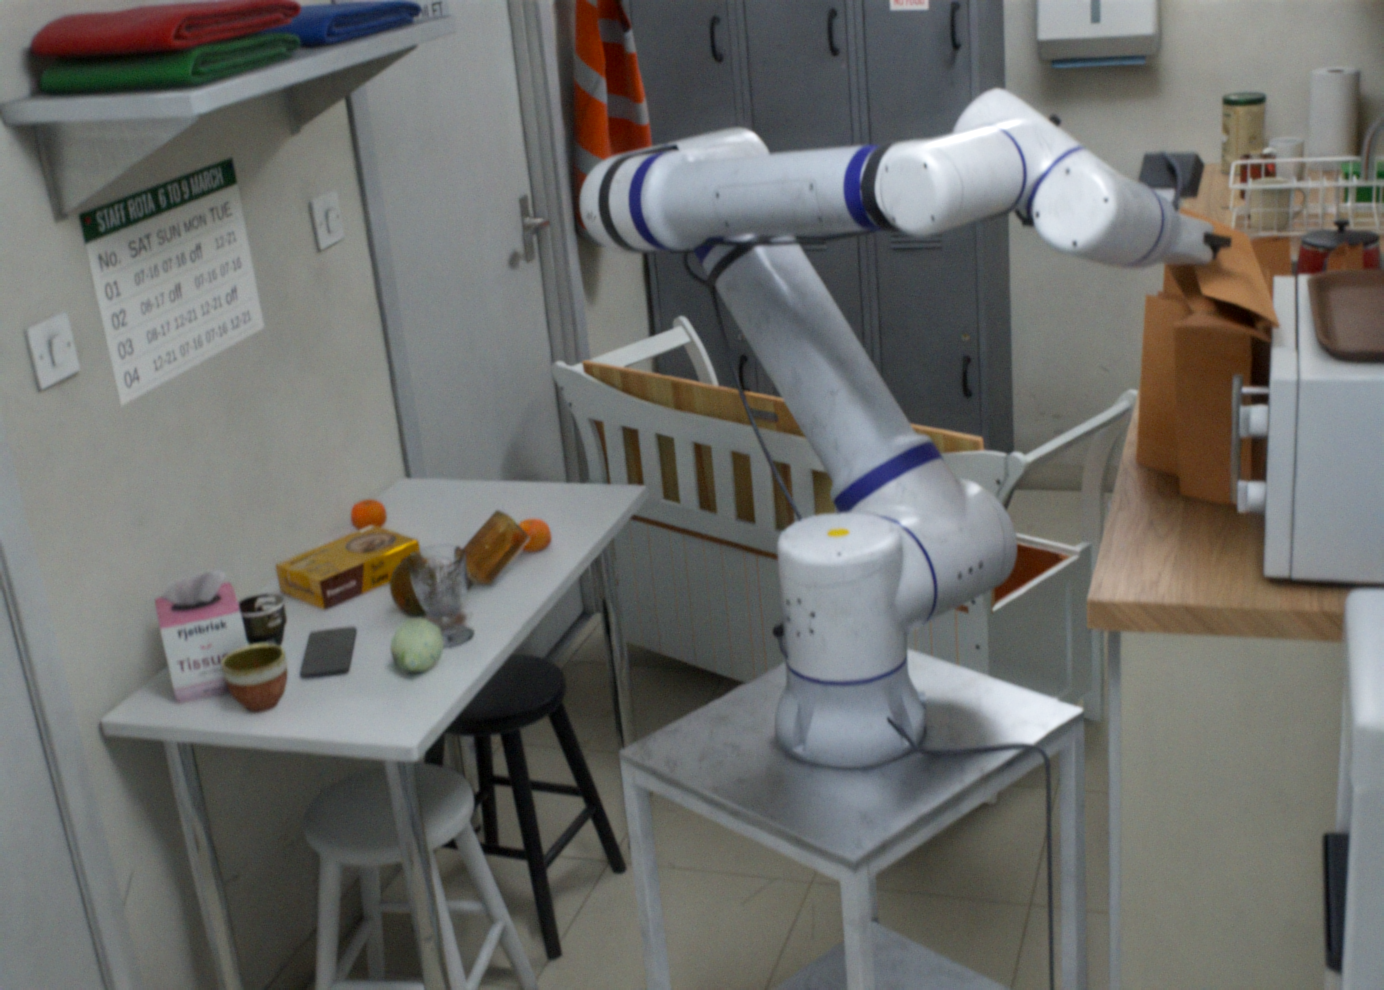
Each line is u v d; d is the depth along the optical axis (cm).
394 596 269.1
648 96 437.7
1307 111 431.7
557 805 355.1
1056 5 427.9
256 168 282.6
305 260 297.8
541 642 415.6
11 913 232.8
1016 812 336.8
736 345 455.9
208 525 273.0
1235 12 428.2
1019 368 479.3
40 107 223.2
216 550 275.3
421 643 248.2
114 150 230.2
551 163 398.6
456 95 363.4
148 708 249.1
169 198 260.4
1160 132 444.3
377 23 266.0
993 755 221.0
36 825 237.0
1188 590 212.3
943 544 224.3
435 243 356.5
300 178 295.5
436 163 355.7
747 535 361.7
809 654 219.5
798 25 419.4
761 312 235.6
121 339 250.6
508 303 391.5
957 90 413.6
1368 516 203.6
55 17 235.2
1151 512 235.9
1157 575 217.1
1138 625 211.7
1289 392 201.1
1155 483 245.4
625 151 409.2
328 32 255.7
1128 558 222.6
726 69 428.9
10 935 232.8
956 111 415.6
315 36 253.0
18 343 230.3
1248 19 427.9
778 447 346.9
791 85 425.5
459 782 277.4
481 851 285.0
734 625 378.3
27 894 235.7
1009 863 321.0
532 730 385.9
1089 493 348.5
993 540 229.3
